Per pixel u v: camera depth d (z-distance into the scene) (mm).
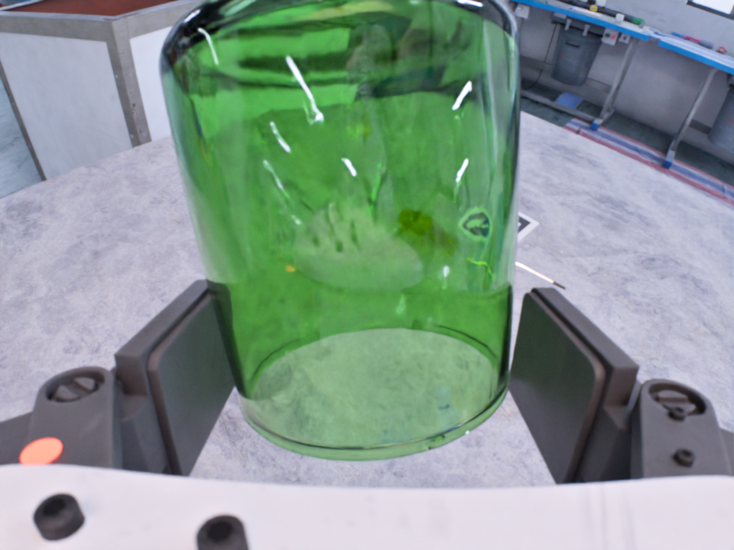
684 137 3006
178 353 74
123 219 545
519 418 378
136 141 879
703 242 635
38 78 889
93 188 595
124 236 519
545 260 556
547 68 3229
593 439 67
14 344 381
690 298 525
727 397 405
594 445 67
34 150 1104
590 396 66
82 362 378
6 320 401
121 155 673
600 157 834
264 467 326
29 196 570
